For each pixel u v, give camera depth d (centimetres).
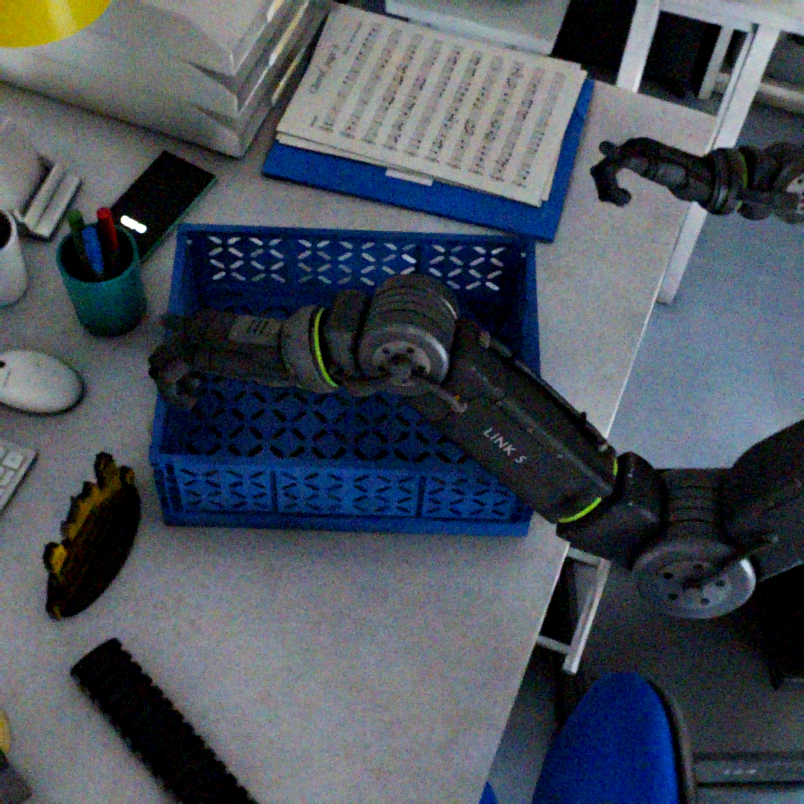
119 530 118.2
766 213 125.4
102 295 122.3
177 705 110.9
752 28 182.5
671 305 239.2
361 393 95.0
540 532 120.7
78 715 110.1
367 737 110.3
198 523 118.7
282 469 109.0
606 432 126.4
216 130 138.4
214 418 125.2
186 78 133.1
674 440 224.8
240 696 111.6
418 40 150.1
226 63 129.0
